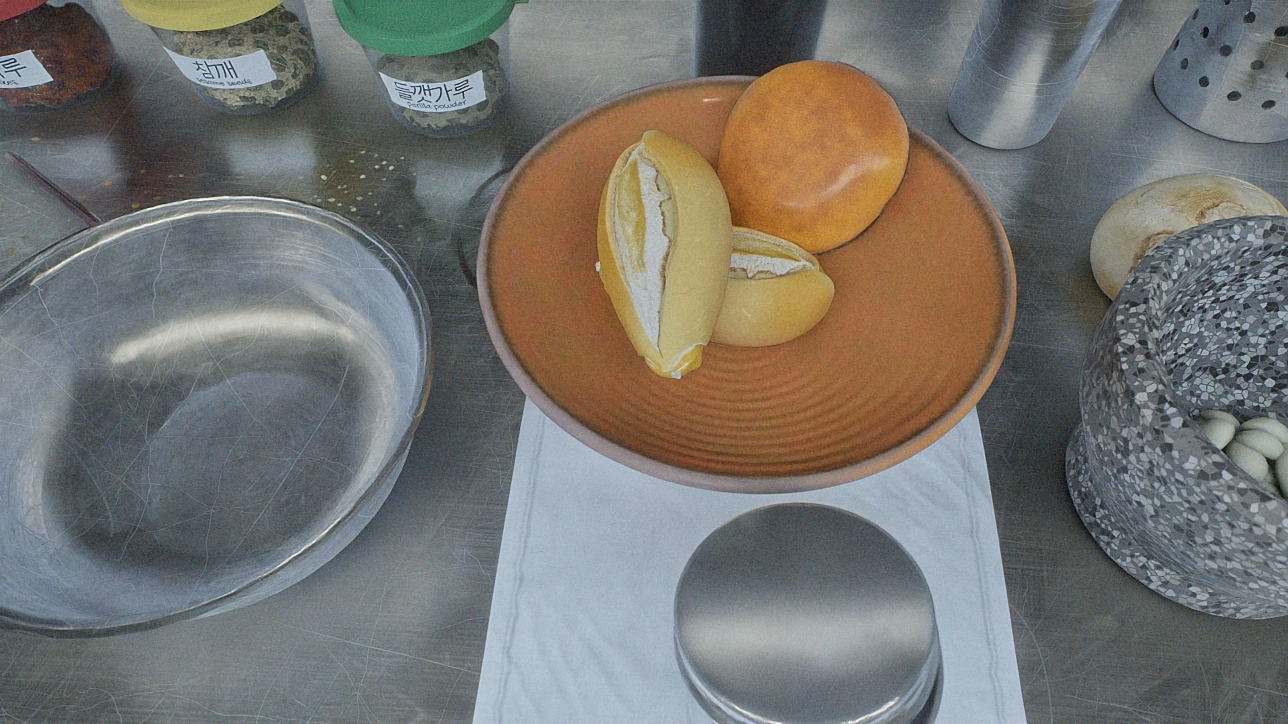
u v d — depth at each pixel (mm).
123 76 600
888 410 388
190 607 311
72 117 576
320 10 643
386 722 363
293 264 447
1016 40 492
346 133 568
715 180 397
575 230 462
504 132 568
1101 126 567
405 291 398
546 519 413
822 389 421
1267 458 387
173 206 424
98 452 424
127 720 365
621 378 418
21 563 366
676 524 411
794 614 273
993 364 378
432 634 383
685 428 395
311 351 460
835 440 379
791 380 432
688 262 377
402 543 407
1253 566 309
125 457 428
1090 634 382
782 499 418
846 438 378
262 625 386
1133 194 481
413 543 407
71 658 379
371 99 587
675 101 488
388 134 568
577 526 410
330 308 457
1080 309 483
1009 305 396
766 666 261
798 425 399
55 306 413
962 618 385
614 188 402
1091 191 535
